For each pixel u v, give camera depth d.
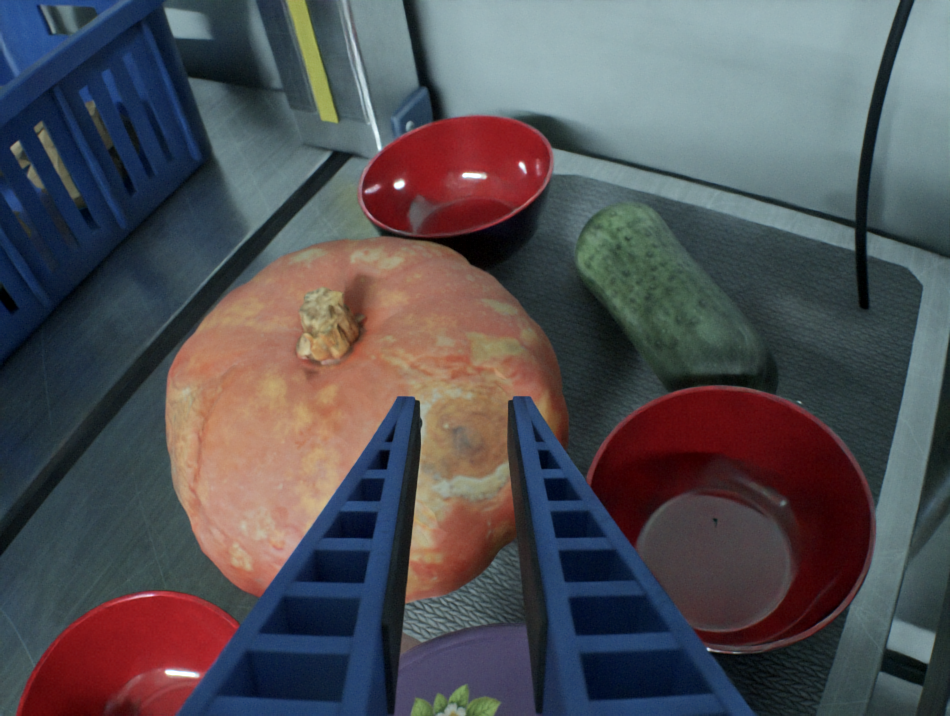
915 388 0.374
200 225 0.527
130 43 0.470
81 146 0.460
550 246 0.466
